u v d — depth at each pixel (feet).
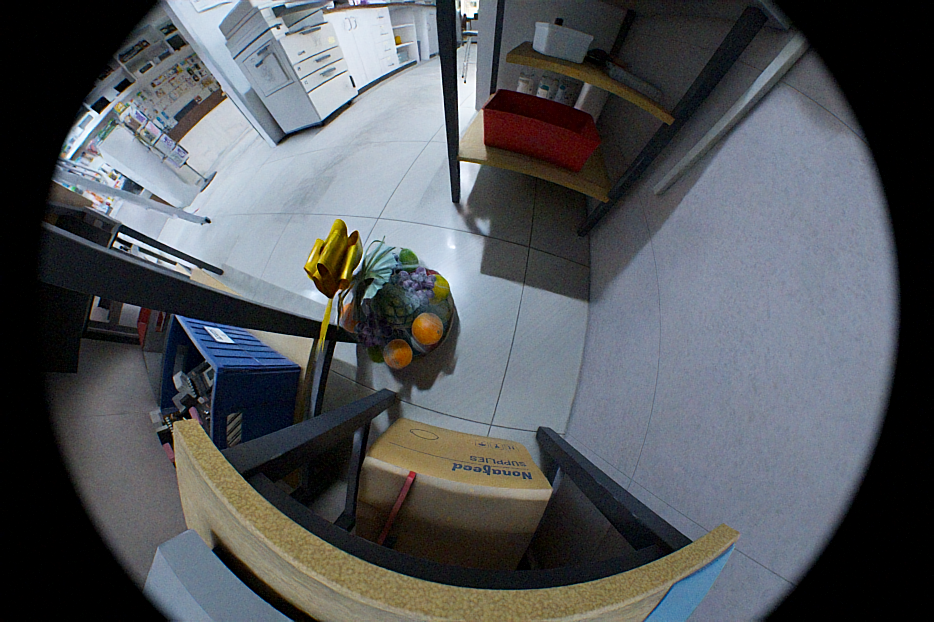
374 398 1.287
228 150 4.261
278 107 2.144
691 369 0.575
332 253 0.614
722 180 0.388
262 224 2.270
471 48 6.765
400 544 0.664
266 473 0.288
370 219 2.161
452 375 1.723
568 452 0.999
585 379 1.591
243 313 0.518
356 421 0.919
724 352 0.410
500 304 1.889
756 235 0.266
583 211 2.224
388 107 3.193
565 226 2.142
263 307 0.626
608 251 1.652
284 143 3.159
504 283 1.943
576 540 0.677
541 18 0.793
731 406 0.305
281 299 1.899
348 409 0.941
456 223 2.125
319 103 2.474
